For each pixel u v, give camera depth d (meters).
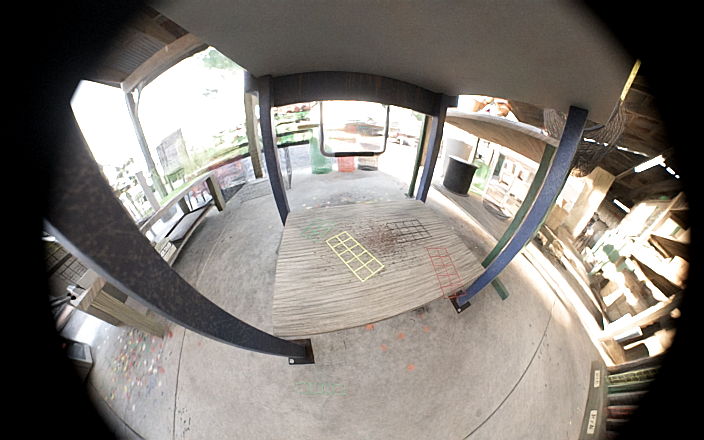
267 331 0.390
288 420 0.143
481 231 0.976
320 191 1.276
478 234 0.940
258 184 1.478
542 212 0.174
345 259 0.410
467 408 0.163
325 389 0.271
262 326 0.399
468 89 0.236
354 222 0.544
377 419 0.192
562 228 1.739
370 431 0.153
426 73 0.233
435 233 0.526
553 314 0.311
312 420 0.166
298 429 0.125
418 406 0.220
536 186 0.275
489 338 0.373
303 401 0.218
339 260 0.405
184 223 0.637
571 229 1.498
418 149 1.004
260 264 0.624
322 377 0.304
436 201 1.287
